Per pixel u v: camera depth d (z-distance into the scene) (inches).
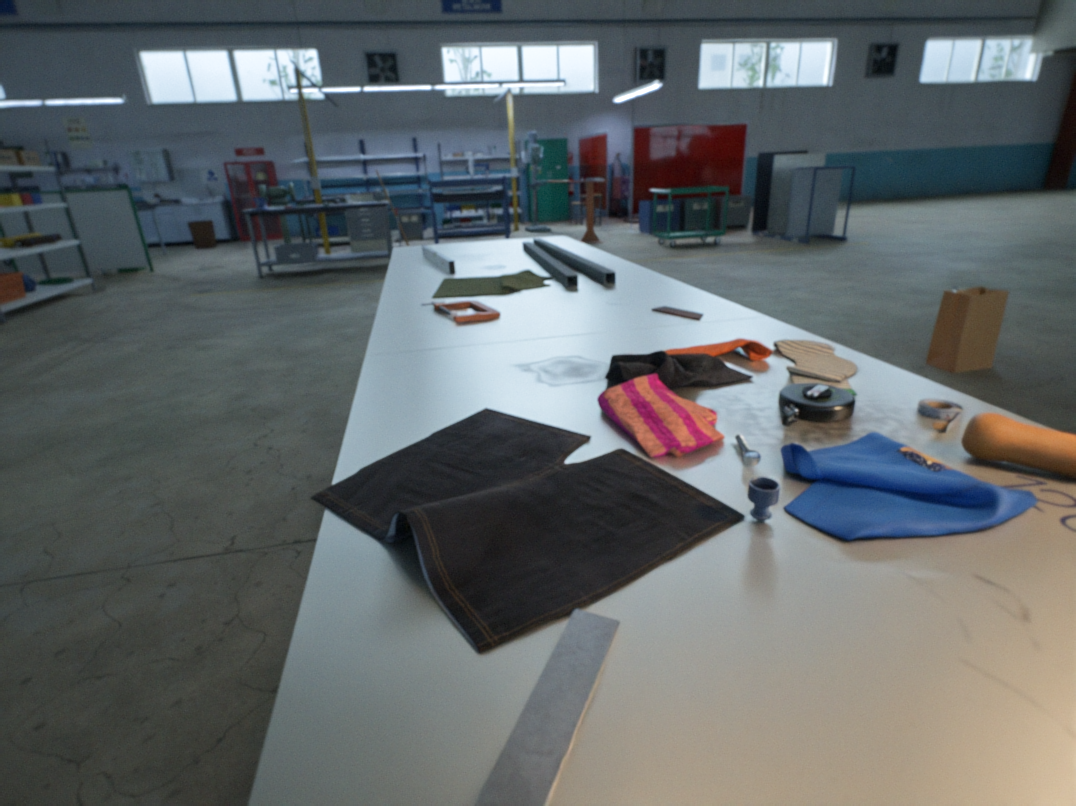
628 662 17.46
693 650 17.77
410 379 42.67
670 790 13.84
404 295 72.88
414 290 75.74
